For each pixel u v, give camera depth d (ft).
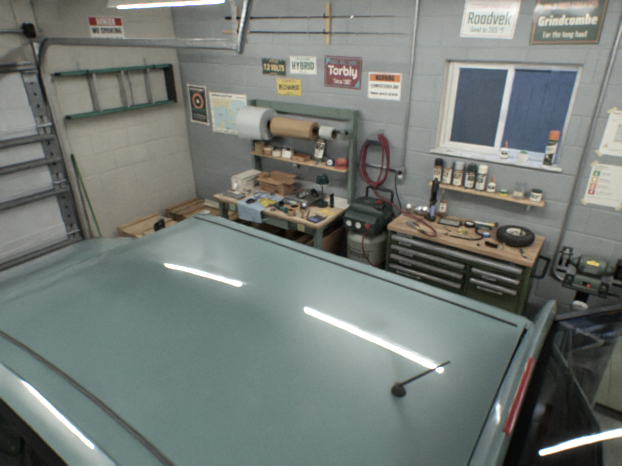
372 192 13.017
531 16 9.091
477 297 10.478
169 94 15.713
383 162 12.422
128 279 5.530
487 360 4.222
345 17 11.502
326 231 13.729
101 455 3.294
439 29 10.242
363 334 4.489
